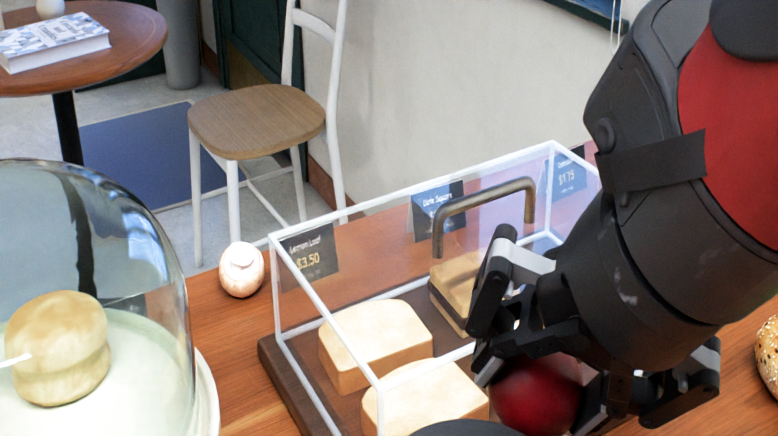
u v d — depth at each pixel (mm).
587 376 671
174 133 3614
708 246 312
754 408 707
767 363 711
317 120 2472
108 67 1957
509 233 420
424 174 2378
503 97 1953
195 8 3960
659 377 468
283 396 715
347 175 2890
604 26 1575
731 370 747
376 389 558
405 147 2454
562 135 1781
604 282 368
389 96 2485
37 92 1886
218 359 770
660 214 325
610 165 343
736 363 754
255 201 3124
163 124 3693
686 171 306
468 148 2136
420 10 2225
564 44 1720
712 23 290
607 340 380
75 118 2218
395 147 2513
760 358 725
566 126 1763
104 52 2042
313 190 3187
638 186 331
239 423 701
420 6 2221
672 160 311
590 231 378
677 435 682
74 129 2218
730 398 717
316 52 2935
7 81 1895
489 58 1975
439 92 2215
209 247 2866
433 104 2256
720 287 322
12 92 1877
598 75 1644
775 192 279
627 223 344
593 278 374
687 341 362
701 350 429
